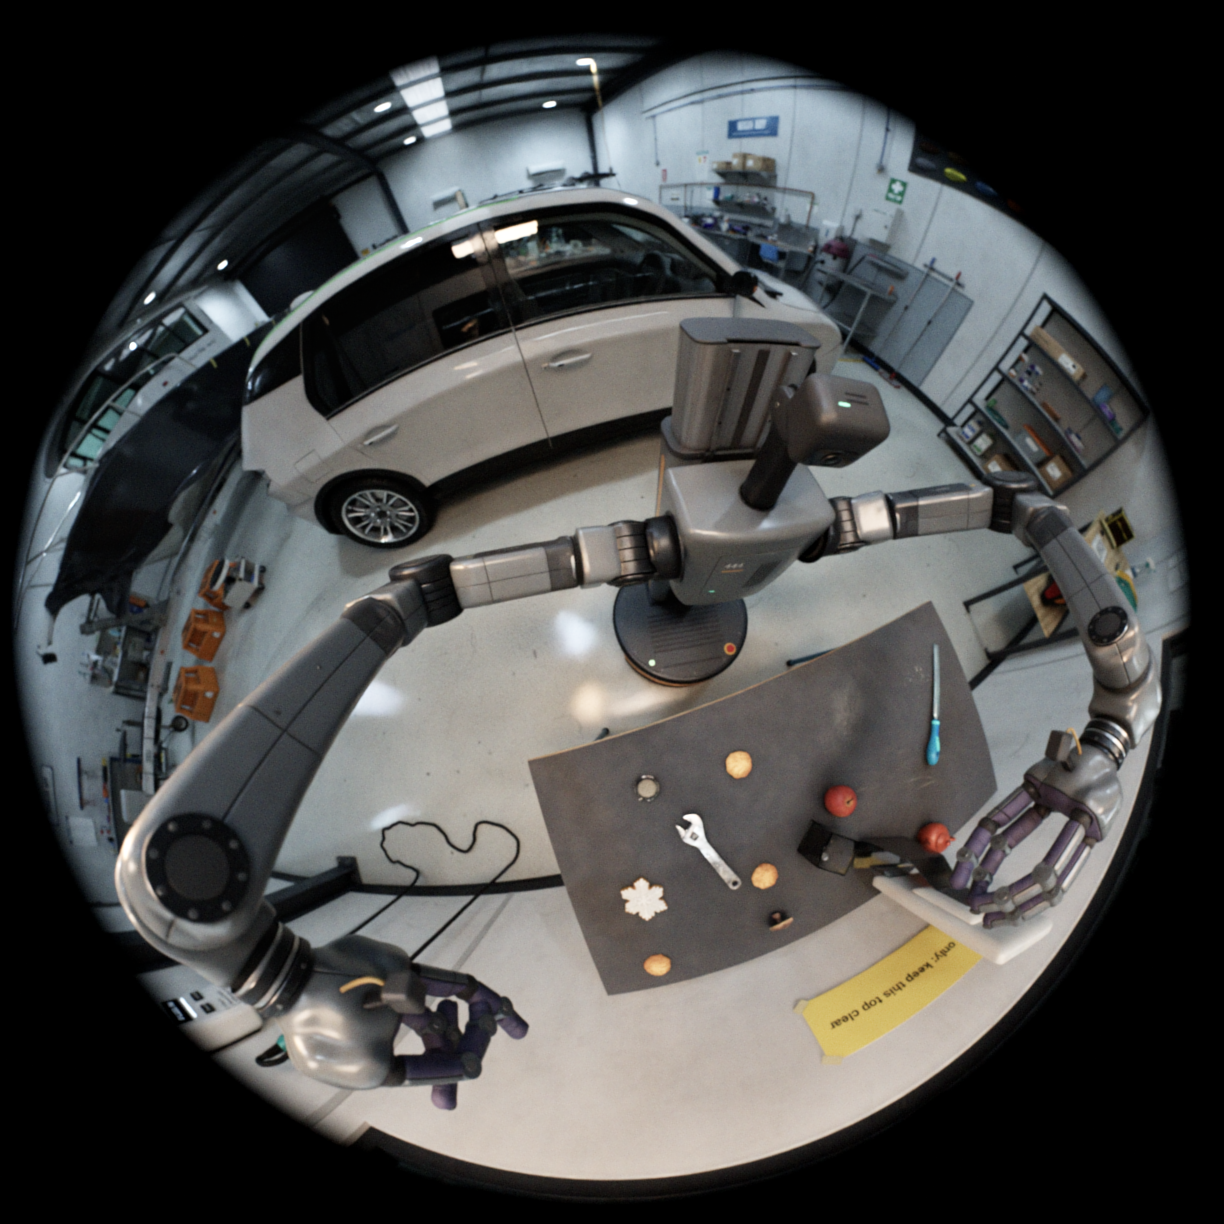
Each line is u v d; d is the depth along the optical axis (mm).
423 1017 95
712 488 419
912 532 375
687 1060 198
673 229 623
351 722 1427
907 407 1805
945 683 483
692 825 478
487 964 542
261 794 80
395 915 807
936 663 497
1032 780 101
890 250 1026
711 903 427
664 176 2407
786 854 439
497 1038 282
